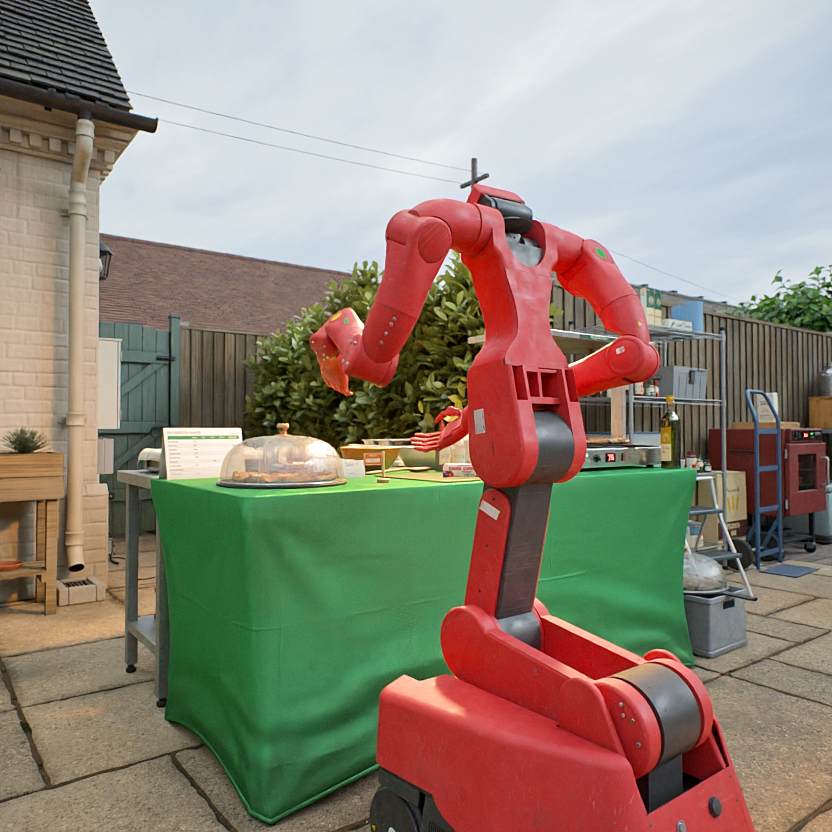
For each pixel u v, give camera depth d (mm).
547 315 1419
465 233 1324
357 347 1325
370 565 1708
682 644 2518
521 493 1356
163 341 5774
